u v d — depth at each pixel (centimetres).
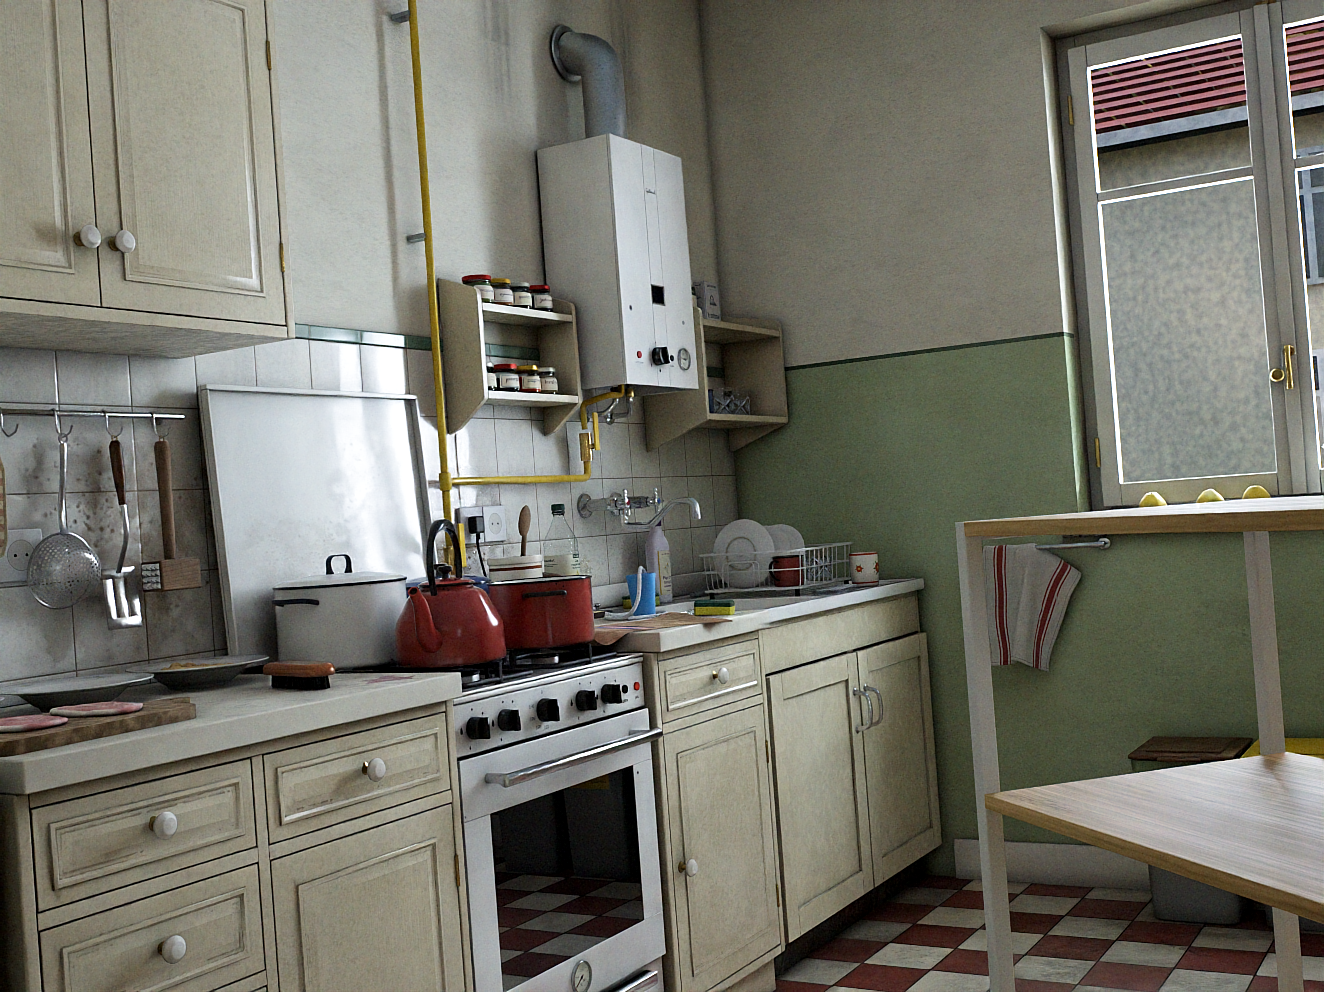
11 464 238.2
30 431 241.6
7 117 207.5
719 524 441.3
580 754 258.6
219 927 193.0
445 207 340.6
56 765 171.8
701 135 450.7
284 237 252.9
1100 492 409.2
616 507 373.8
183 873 189.0
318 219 304.3
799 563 395.7
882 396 427.0
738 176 449.5
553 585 274.3
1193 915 357.8
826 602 361.0
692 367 388.3
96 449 252.5
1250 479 385.2
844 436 433.4
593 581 381.0
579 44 380.0
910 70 420.3
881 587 391.6
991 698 107.7
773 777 333.5
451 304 333.1
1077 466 401.4
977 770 107.9
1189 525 82.2
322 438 294.0
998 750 411.5
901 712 400.7
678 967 290.9
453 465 335.4
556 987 257.3
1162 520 84.5
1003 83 406.4
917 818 405.1
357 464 301.7
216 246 239.3
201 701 220.0
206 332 238.6
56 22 215.7
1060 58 412.1
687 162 441.8
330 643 259.1
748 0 446.4
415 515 314.8
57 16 215.9
